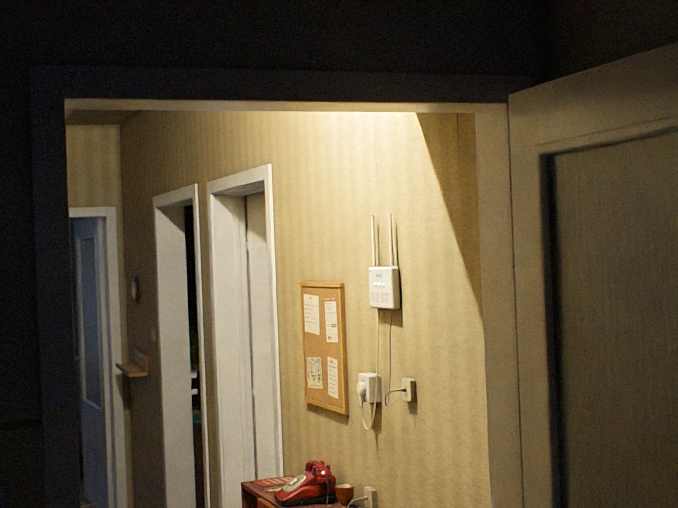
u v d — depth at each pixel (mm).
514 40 2350
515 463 2349
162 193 6090
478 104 2318
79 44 2032
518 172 2241
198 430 6792
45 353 1992
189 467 6278
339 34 2211
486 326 2447
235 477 5082
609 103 1922
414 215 3039
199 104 2150
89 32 2039
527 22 2362
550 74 2370
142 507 6996
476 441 2749
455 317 2831
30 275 1996
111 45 2052
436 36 2286
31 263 1997
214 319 5072
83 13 2035
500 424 2404
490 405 2443
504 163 2346
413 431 3098
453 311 2840
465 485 2813
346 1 2217
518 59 2353
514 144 2253
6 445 1978
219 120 4914
